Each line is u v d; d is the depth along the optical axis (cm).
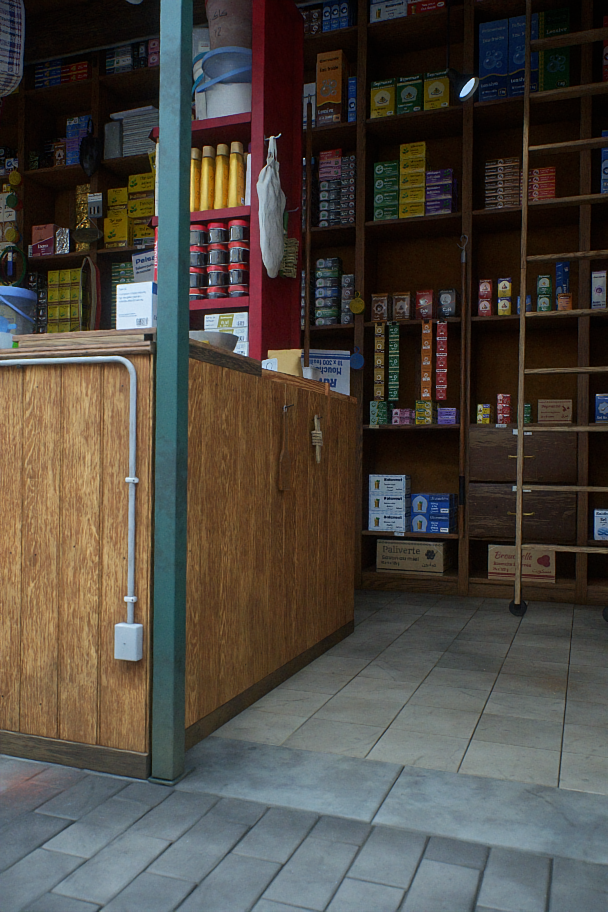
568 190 380.1
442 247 402.0
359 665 239.2
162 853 124.3
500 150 391.8
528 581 358.0
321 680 222.2
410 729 181.8
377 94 384.2
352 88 390.8
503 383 390.6
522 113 372.7
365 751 167.6
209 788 147.7
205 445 173.4
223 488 182.2
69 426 158.7
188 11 152.0
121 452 154.2
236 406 188.5
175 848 124.8
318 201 406.3
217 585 179.7
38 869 118.0
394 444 410.4
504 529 358.2
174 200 149.6
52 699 159.8
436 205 373.5
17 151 480.1
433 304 378.5
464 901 110.5
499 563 363.4
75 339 160.0
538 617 318.0
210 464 175.8
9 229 455.3
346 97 399.5
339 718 189.1
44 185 477.1
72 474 158.3
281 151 294.0
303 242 414.9
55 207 489.0
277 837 128.7
